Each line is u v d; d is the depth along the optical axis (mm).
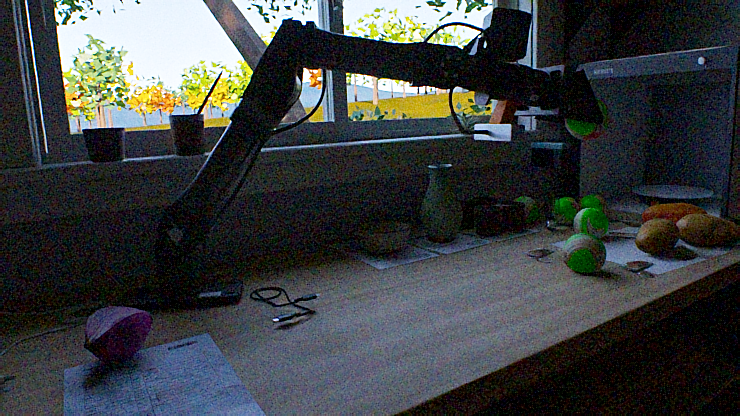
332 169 1060
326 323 657
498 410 924
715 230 909
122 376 533
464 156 1263
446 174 1022
